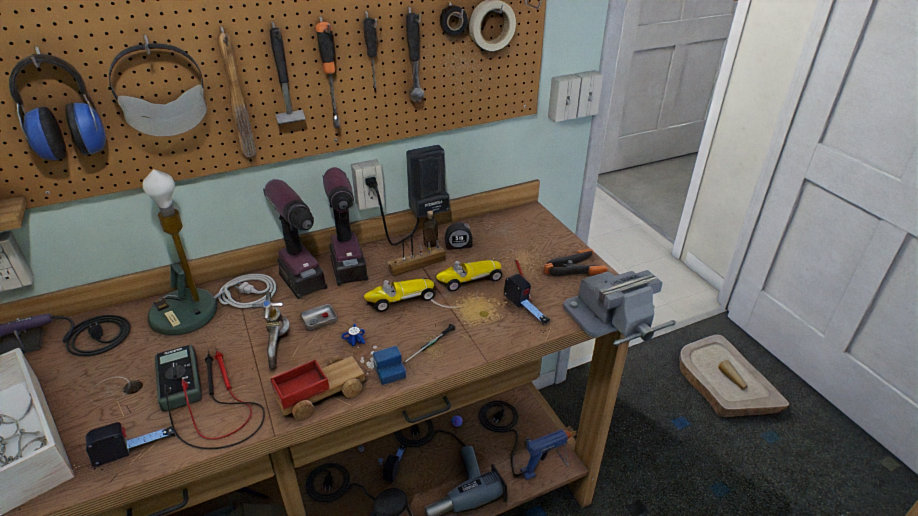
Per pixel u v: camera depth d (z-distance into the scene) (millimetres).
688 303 2819
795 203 2274
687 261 3046
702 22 3523
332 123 1396
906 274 1959
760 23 2351
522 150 1709
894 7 1806
